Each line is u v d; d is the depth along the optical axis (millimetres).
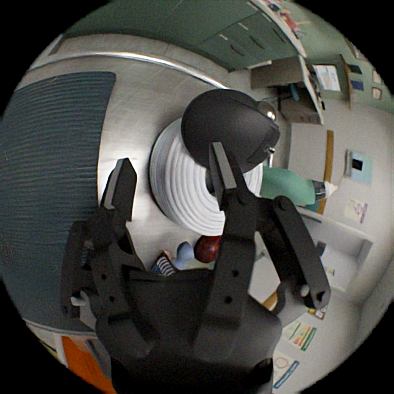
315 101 968
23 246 59
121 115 128
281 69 900
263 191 266
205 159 132
